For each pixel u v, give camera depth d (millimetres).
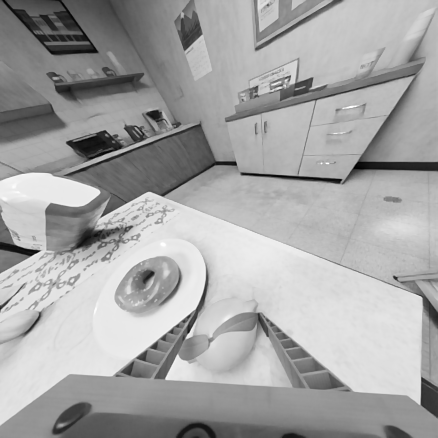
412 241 704
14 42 1043
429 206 824
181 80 1520
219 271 204
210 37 1083
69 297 243
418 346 108
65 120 1377
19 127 1214
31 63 1126
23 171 1334
